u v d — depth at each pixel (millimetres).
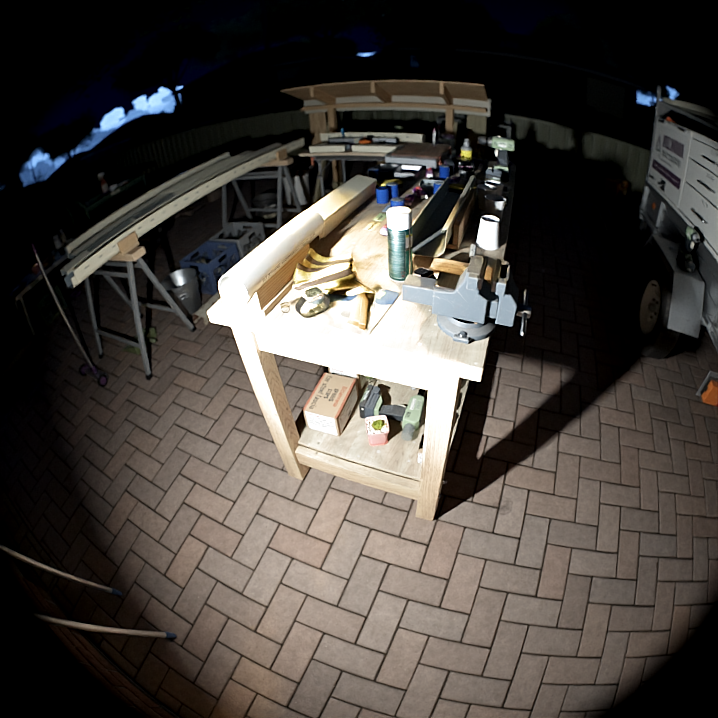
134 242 1692
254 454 1649
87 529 1298
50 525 1276
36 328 2662
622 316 2259
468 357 759
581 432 1621
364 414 1478
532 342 2101
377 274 1007
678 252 1600
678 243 1746
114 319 2577
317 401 1430
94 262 1487
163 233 3835
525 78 15678
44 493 1406
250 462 1618
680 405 1649
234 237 3081
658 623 867
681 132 1440
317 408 1405
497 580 1174
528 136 4383
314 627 1085
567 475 1463
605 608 995
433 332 821
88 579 1111
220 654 976
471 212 1273
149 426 1775
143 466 1589
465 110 2904
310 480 1546
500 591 1143
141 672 849
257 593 1177
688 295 1413
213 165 2813
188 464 1606
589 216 3634
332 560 1284
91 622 957
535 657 919
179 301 2369
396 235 883
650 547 1129
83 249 1685
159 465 1598
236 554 1294
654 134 1926
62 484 1470
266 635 1053
